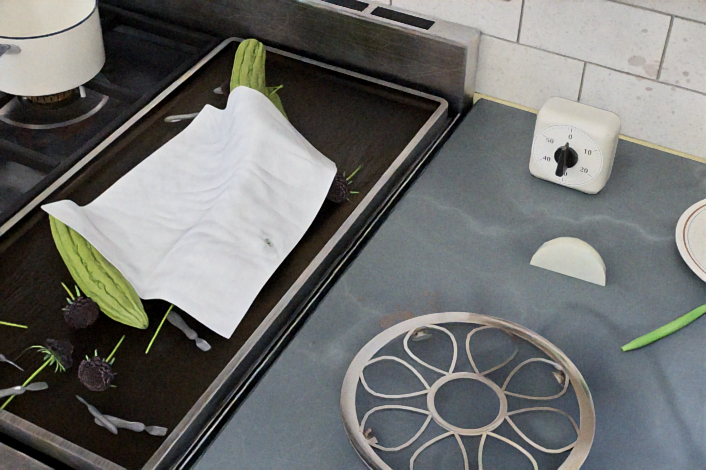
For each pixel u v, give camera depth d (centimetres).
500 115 116.4
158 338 89.6
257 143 101.9
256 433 83.0
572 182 105.4
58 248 95.8
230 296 91.6
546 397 83.4
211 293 91.0
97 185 105.2
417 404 85.5
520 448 79.6
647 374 88.3
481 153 111.1
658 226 102.6
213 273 91.7
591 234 101.6
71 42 113.9
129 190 104.3
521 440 82.9
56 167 107.1
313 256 97.8
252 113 103.5
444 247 99.9
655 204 105.2
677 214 104.0
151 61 129.8
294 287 92.8
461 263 98.2
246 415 84.4
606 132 100.7
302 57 121.3
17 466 80.6
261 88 108.8
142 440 81.6
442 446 82.3
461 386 87.0
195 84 119.0
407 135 112.3
